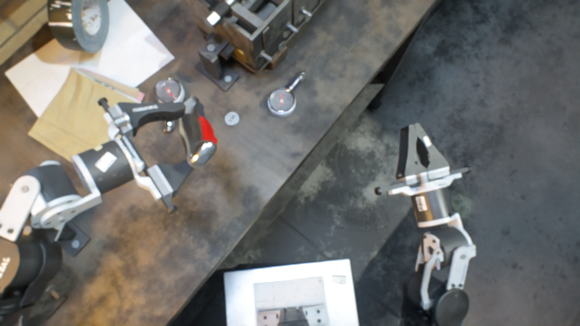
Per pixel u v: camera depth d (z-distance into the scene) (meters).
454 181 1.697
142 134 0.826
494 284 1.593
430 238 0.602
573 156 1.723
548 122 1.762
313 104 0.841
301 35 0.882
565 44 1.857
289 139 0.822
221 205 0.789
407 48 1.280
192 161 0.467
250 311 1.124
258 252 1.627
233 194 0.794
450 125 1.760
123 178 0.481
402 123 1.763
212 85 0.853
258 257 1.622
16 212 0.416
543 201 1.675
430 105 1.783
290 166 0.808
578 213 1.662
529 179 1.698
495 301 1.577
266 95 0.847
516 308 1.570
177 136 0.824
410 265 1.612
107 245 0.770
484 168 1.711
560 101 1.786
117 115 0.513
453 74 1.821
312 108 0.839
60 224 0.464
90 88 0.830
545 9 1.903
